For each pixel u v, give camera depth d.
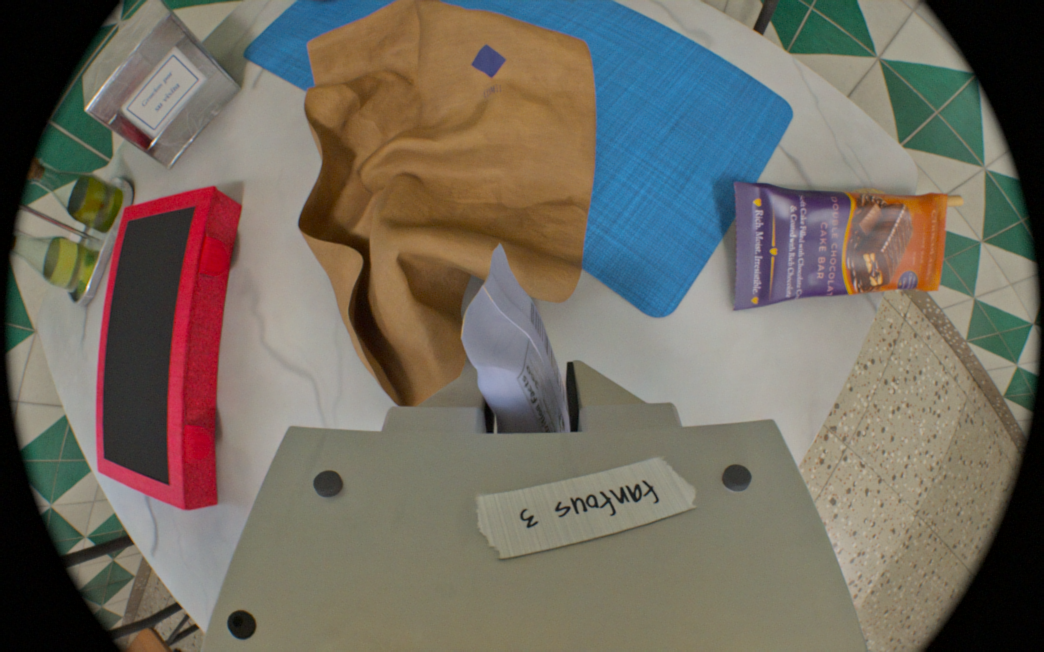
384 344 0.255
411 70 0.302
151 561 0.265
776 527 0.070
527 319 0.131
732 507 0.076
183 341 0.250
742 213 0.237
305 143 0.310
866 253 0.231
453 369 0.234
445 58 0.253
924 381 0.915
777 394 0.255
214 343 0.282
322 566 0.067
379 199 0.253
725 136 0.284
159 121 0.278
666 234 0.276
